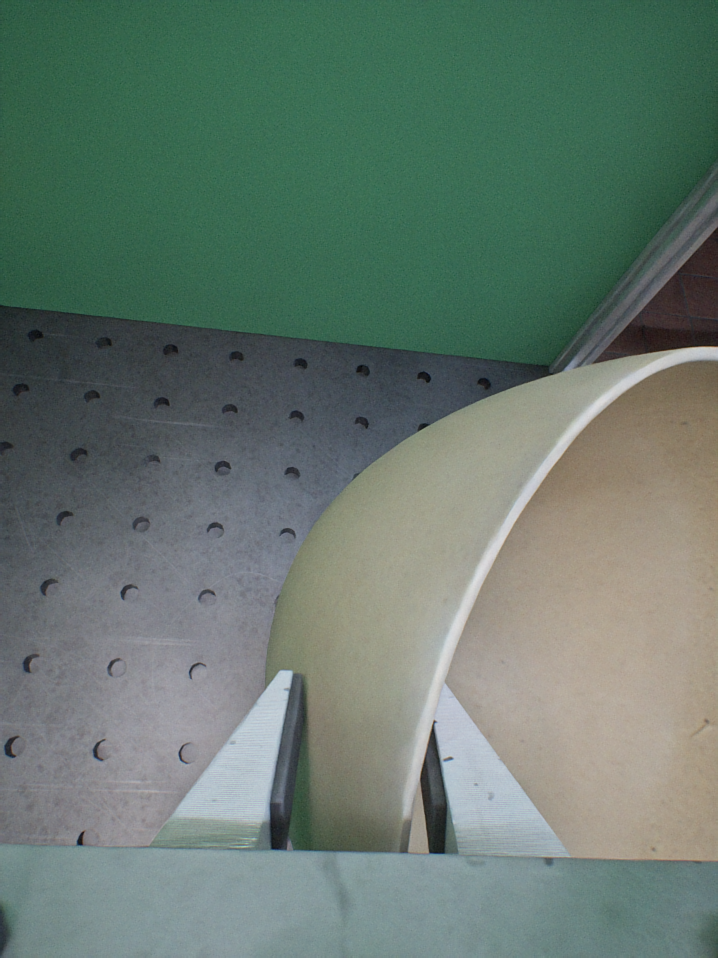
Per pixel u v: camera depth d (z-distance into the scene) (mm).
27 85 335
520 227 413
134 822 386
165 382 505
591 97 329
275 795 88
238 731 100
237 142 362
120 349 511
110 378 500
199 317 516
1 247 449
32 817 380
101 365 503
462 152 363
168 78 328
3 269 471
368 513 133
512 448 110
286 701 108
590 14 292
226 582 450
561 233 417
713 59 309
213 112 345
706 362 137
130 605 435
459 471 116
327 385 524
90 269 467
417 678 95
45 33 310
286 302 494
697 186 374
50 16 302
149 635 429
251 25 302
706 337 1784
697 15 291
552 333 518
